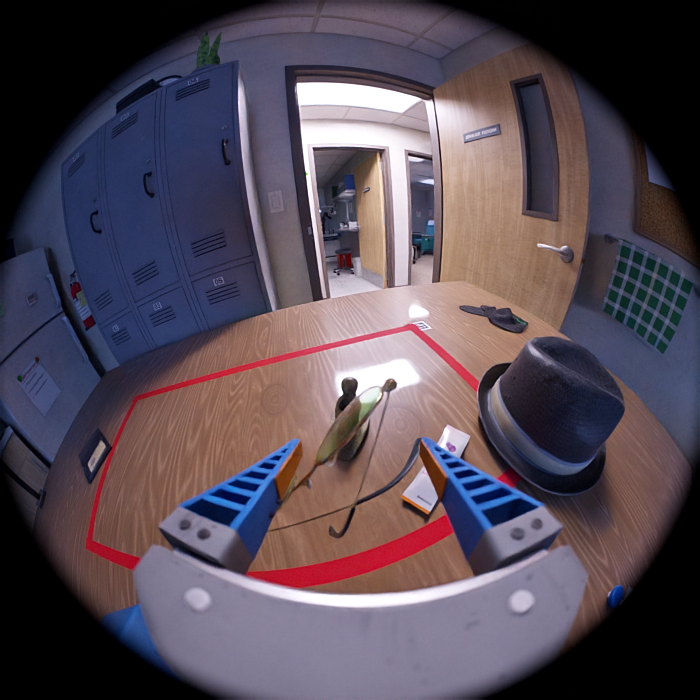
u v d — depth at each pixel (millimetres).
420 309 551
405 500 179
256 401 317
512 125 269
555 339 189
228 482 62
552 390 150
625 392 175
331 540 149
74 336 463
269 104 404
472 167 614
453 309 542
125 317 486
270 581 107
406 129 1396
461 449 207
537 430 164
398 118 1177
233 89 174
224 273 584
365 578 114
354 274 3844
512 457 186
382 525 159
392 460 221
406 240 2369
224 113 235
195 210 420
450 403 279
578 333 524
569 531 79
